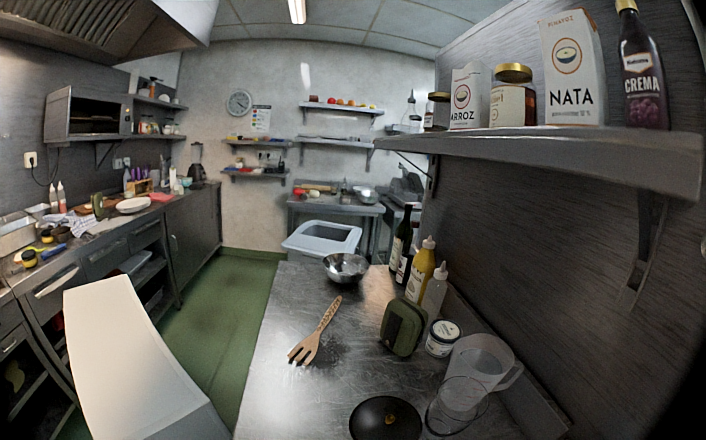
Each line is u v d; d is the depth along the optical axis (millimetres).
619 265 143
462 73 420
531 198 369
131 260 1153
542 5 252
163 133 1890
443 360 427
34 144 518
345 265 882
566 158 129
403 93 2369
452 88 455
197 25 958
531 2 279
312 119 2354
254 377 361
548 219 317
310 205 1909
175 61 1989
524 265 363
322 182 2458
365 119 2394
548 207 320
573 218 256
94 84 960
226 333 1354
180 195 1609
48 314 300
